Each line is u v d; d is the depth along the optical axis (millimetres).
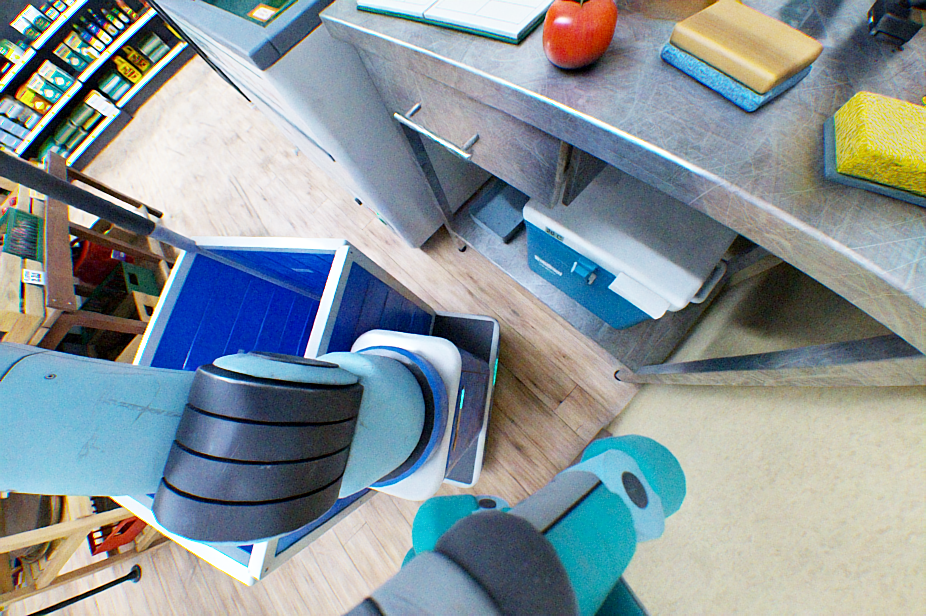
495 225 960
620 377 852
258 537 151
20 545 536
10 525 663
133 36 2442
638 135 200
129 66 2392
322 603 888
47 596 1134
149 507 397
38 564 663
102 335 1136
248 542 153
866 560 172
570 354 965
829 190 158
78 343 1371
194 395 163
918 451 189
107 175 2309
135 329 1022
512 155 349
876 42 179
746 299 699
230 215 1630
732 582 250
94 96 2263
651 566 348
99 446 133
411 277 1203
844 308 381
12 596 597
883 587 150
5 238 825
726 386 511
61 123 2300
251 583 330
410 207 909
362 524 942
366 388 271
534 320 1029
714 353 644
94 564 817
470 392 510
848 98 172
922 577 134
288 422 169
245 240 523
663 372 578
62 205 1086
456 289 1138
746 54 170
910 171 128
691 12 227
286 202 1541
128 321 1003
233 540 144
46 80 2020
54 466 119
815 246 158
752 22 177
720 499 340
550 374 959
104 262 1351
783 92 185
